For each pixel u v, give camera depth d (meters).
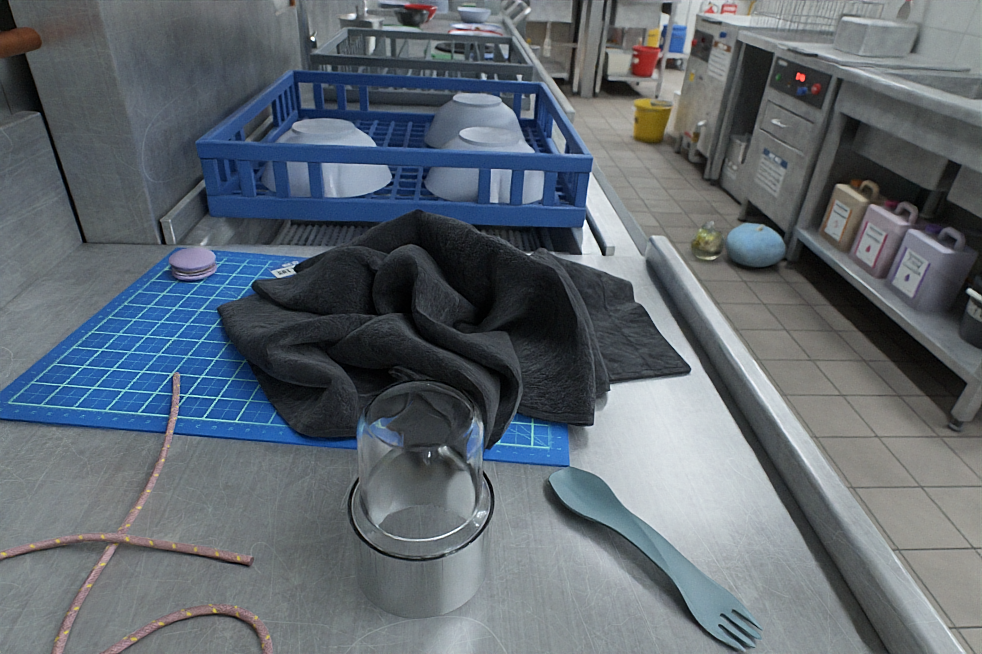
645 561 0.384
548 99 1.089
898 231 2.237
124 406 0.472
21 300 0.596
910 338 2.367
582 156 0.787
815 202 2.666
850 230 2.493
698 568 0.382
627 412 0.507
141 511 0.392
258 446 0.448
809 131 2.638
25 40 0.579
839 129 2.501
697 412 0.513
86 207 0.692
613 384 0.539
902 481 1.697
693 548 0.394
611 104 5.705
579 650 0.332
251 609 0.340
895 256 2.291
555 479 0.430
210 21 0.861
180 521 0.387
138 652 0.317
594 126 4.942
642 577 0.374
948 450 1.820
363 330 0.487
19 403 0.468
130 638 0.317
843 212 2.528
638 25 5.726
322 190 0.785
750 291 2.622
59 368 0.507
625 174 3.911
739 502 0.430
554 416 0.478
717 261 2.863
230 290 0.633
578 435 0.479
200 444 0.446
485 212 0.816
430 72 1.707
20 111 0.659
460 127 1.049
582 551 0.387
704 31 3.867
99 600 0.339
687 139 4.116
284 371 0.457
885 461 1.762
